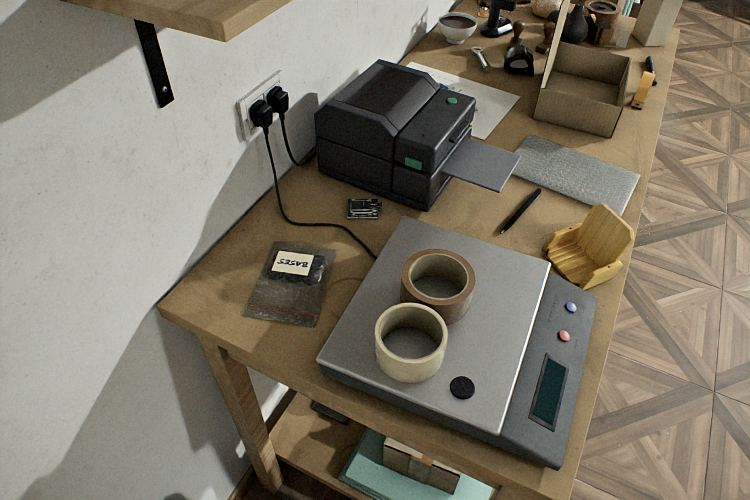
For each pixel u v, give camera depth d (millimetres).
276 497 1423
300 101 1001
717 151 2554
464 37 1386
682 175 2414
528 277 784
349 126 908
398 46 1328
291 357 753
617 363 1728
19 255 574
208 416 1105
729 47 3359
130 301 767
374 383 663
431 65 1335
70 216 619
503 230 925
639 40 1465
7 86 496
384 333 700
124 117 641
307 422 1375
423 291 763
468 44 1419
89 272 677
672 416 1600
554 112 1143
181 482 1095
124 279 740
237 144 871
